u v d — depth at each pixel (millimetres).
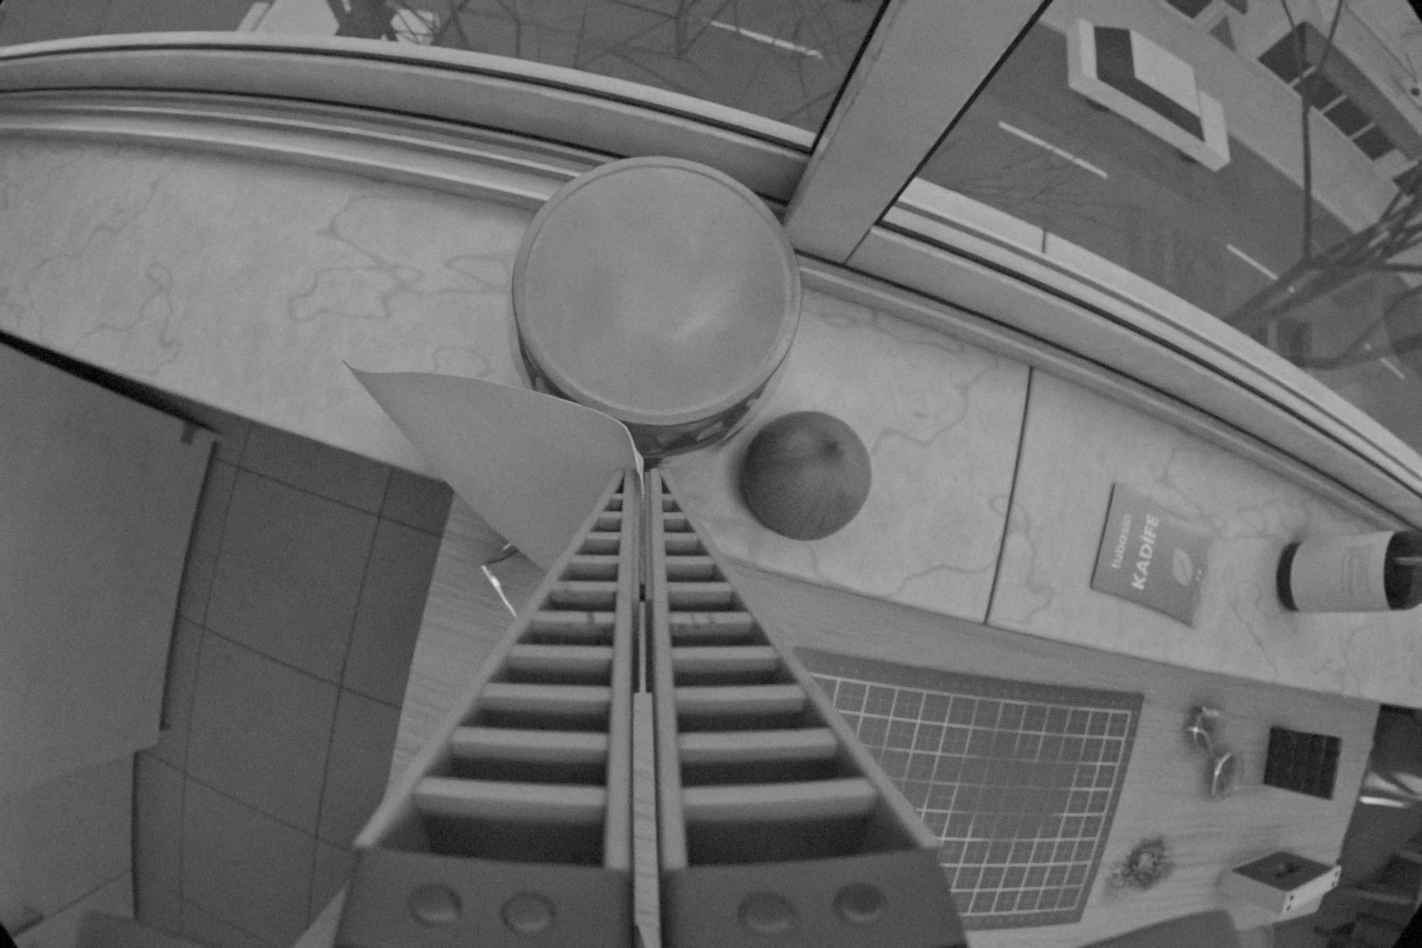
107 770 1005
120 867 1017
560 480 255
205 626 1244
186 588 1248
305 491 1311
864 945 54
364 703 1271
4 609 641
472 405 264
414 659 547
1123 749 602
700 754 81
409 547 1322
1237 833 610
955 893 567
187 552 1254
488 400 246
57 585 773
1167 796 605
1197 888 596
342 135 425
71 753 806
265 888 1179
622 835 66
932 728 584
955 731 586
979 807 580
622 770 76
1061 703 601
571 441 213
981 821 578
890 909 58
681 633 106
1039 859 579
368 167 424
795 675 94
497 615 560
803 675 94
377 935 51
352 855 1222
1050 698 600
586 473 226
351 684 1274
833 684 580
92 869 905
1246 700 630
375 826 63
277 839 1202
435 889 57
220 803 1194
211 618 1248
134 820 1148
